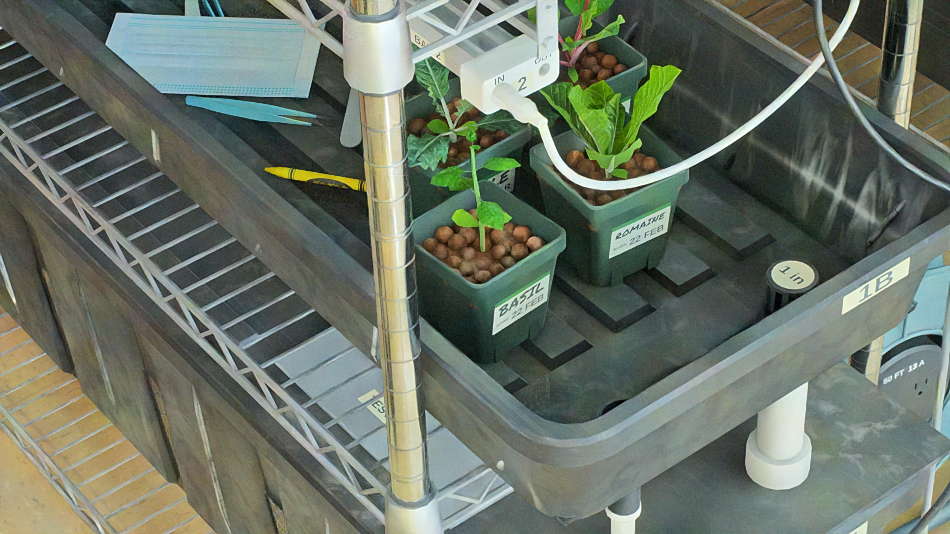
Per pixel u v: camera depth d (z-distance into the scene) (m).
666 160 1.564
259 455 1.806
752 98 1.631
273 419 1.691
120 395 2.036
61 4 1.864
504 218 1.488
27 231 2.045
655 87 1.517
